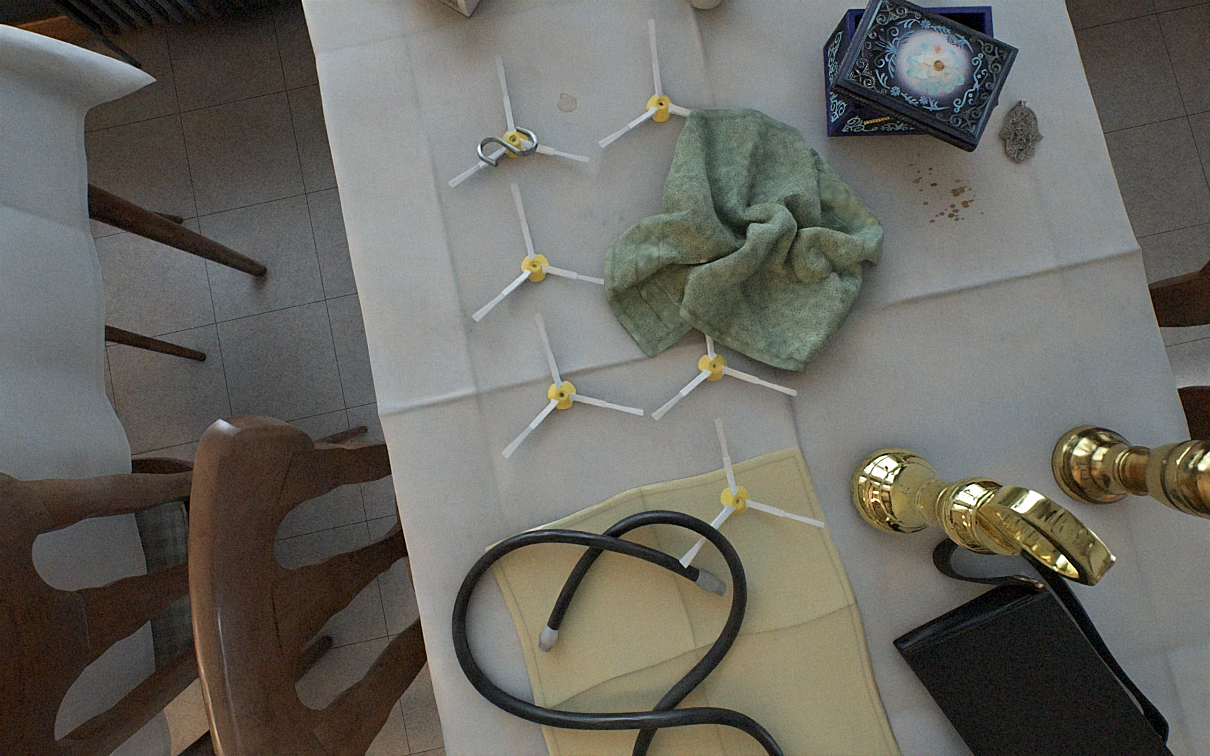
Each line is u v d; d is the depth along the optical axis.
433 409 0.461
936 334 0.463
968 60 0.416
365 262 0.469
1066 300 0.464
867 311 0.463
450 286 0.467
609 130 0.476
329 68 0.481
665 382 0.461
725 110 0.456
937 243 0.468
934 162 0.473
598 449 0.458
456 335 0.464
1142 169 1.240
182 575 0.644
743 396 0.460
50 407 0.602
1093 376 0.460
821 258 0.440
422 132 0.477
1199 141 1.244
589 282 0.467
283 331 1.225
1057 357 0.461
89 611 0.509
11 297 0.585
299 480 0.489
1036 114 0.475
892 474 0.423
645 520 0.434
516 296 0.467
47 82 0.656
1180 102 1.250
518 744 0.442
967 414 0.458
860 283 0.435
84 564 0.600
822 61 0.479
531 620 0.448
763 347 0.444
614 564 0.451
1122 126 1.247
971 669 0.421
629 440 0.458
